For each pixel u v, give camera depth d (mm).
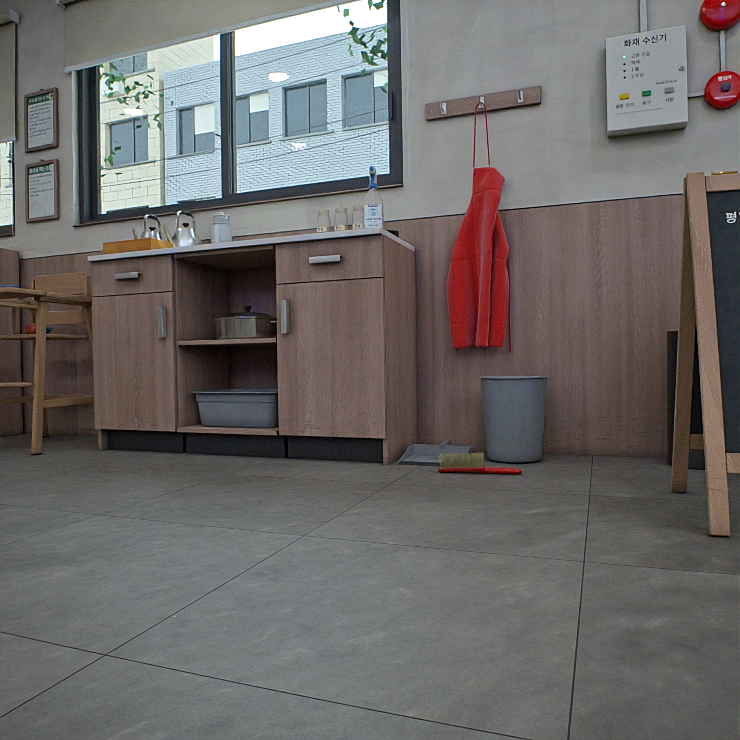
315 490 1866
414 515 1549
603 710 675
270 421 2531
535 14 2460
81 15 3274
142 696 719
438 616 937
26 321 3484
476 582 1078
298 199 2855
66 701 707
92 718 673
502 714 673
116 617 947
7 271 3396
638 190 2344
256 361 2938
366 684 742
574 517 1500
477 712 678
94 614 958
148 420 2658
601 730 638
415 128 2649
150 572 1152
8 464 2418
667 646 821
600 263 2399
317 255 2355
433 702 700
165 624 920
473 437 2593
